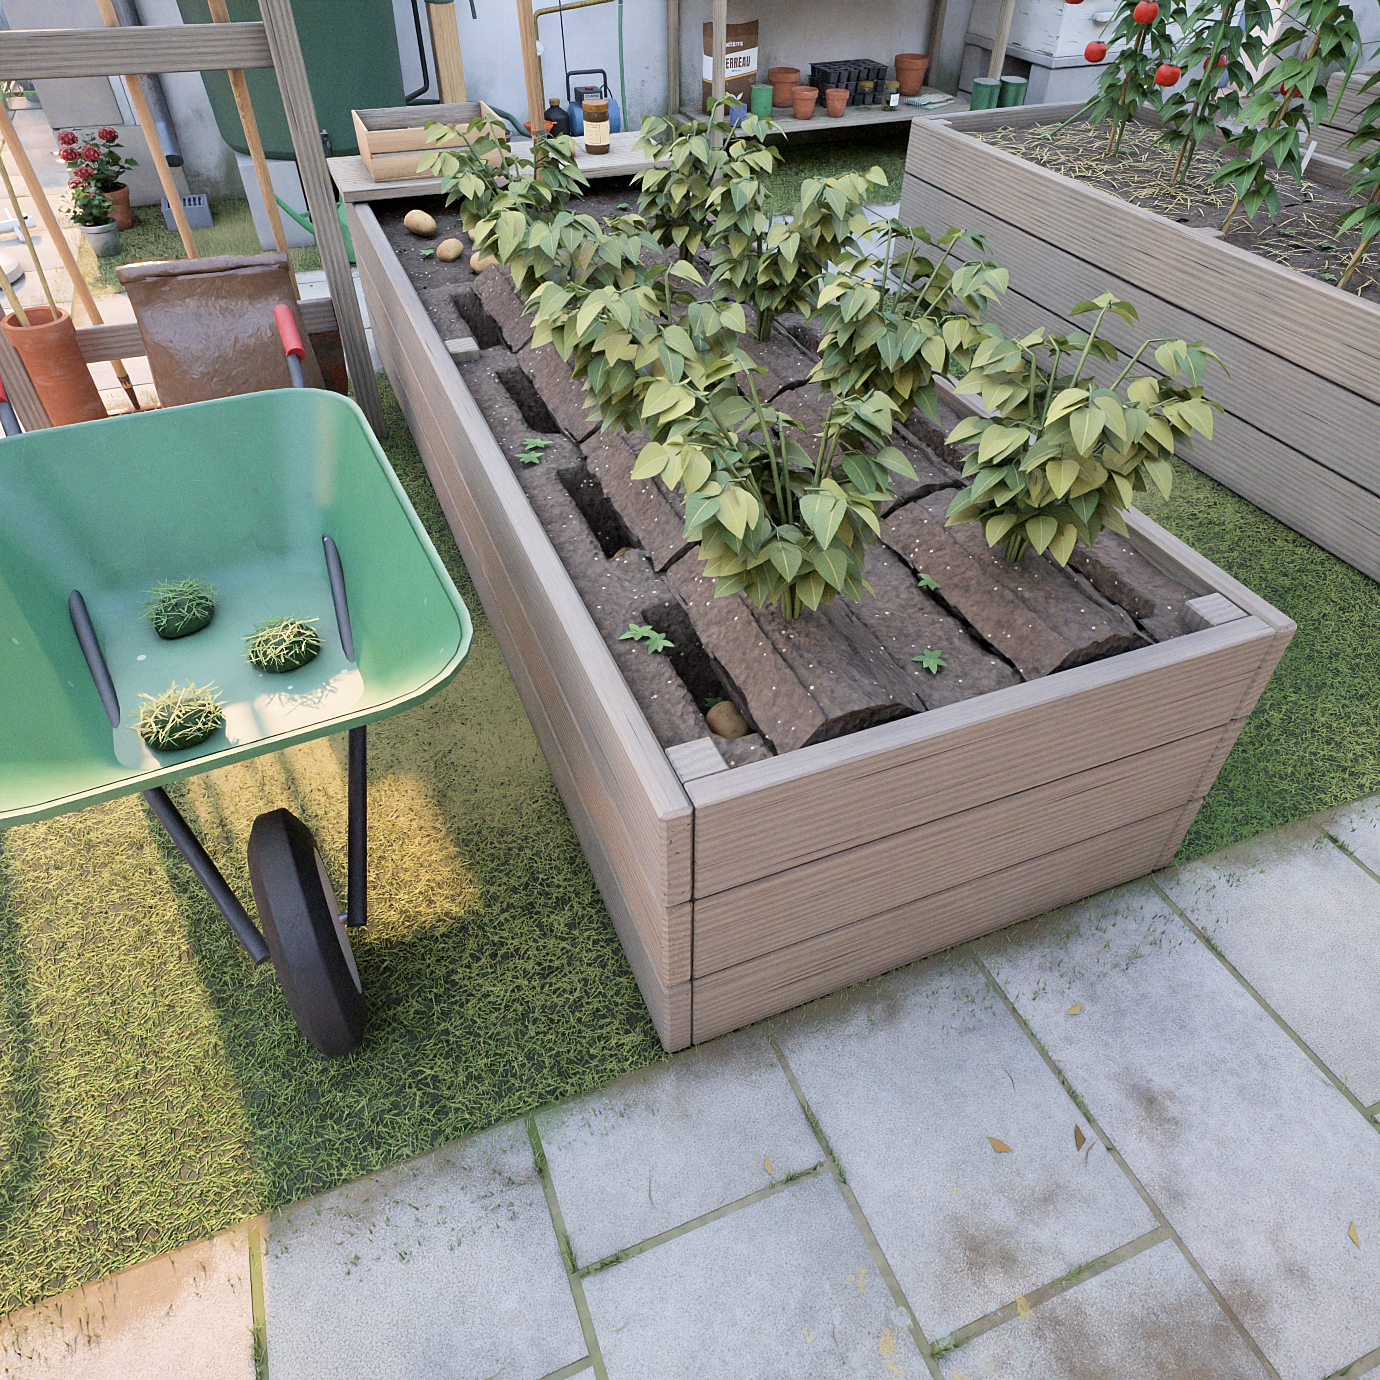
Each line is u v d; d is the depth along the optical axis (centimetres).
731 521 100.4
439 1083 135.1
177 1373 110.5
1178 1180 126.6
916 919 140.6
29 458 152.0
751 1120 131.6
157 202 419.0
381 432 269.4
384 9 358.0
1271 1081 136.6
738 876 115.9
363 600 152.5
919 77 485.7
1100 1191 125.5
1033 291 301.2
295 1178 125.8
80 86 386.7
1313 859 165.3
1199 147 326.0
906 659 127.2
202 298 214.4
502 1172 126.4
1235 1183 126.5
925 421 177.4
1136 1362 112.0
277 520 166.9
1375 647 206.2
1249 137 251.2
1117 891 160.1
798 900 124.7
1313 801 175.0
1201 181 298.4
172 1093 133.9
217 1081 135.1
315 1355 111.7
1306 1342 113.7
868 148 502.5
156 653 150.8
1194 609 132.4
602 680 119.5
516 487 153.1
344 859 163.4
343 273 240.9
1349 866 164.3
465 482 188.2
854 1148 129.0
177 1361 111.3
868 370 149.5
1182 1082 136.3
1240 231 264.6
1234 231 264.9
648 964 132.4
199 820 169.4
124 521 158.3
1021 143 333.9
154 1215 122.5
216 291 214.7
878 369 149.1
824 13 473.1
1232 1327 114.7
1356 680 199.3
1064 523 125.1
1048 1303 116.2
